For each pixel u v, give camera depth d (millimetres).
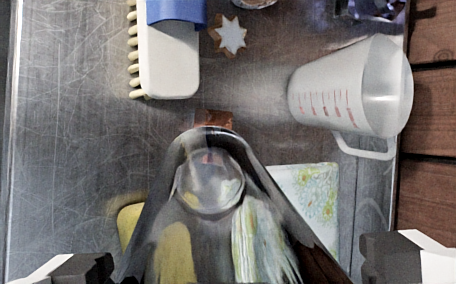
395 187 588
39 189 336
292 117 534
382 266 81
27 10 322
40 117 333
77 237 359
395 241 86
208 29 436
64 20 341
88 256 93
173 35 350
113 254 382
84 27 352
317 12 555
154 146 404
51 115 339
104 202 373
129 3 373
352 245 643
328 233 528
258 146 497
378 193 604
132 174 390
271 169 491
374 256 86
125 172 385
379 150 606
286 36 518
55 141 342
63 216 350
